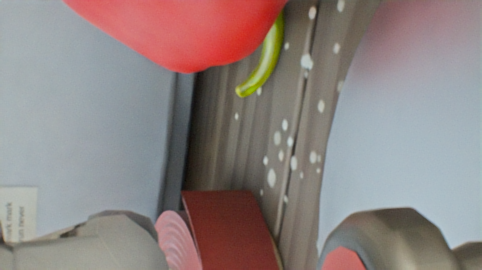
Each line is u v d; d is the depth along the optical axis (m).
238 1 0.161
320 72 0.193
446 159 0.122
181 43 0.175
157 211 0.272
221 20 0.164
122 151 0.258
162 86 0.256
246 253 0.212
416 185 0.130
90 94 0.247
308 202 0.199
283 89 0.216
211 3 0.161
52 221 0.258
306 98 0.201
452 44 0.123
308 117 0.200
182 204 0.313
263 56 0.214
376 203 0.145
